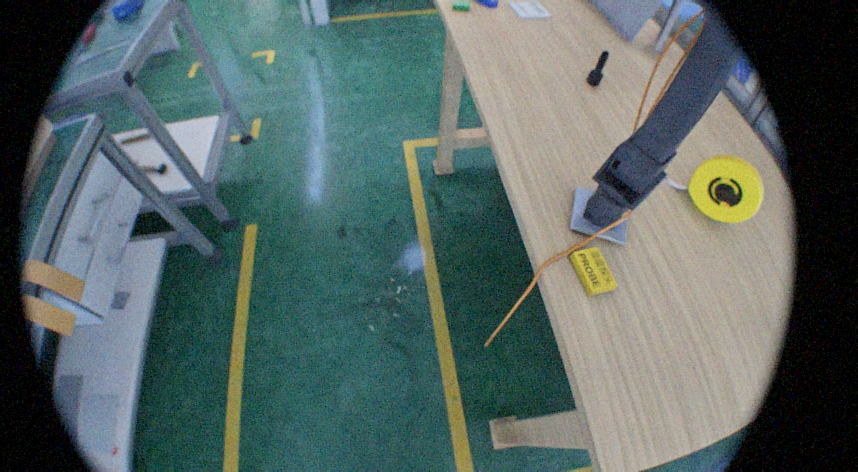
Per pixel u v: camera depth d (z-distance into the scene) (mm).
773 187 607
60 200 650
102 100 2068
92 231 720
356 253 1412
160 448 1037
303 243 1442
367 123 1815
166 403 1115
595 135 674
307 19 2326
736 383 421
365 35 2290
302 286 1341
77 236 709
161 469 1002
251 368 1182
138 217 1534
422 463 1026
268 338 1237
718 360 441
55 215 633
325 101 1920
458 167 1643
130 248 1189
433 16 2419
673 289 501
